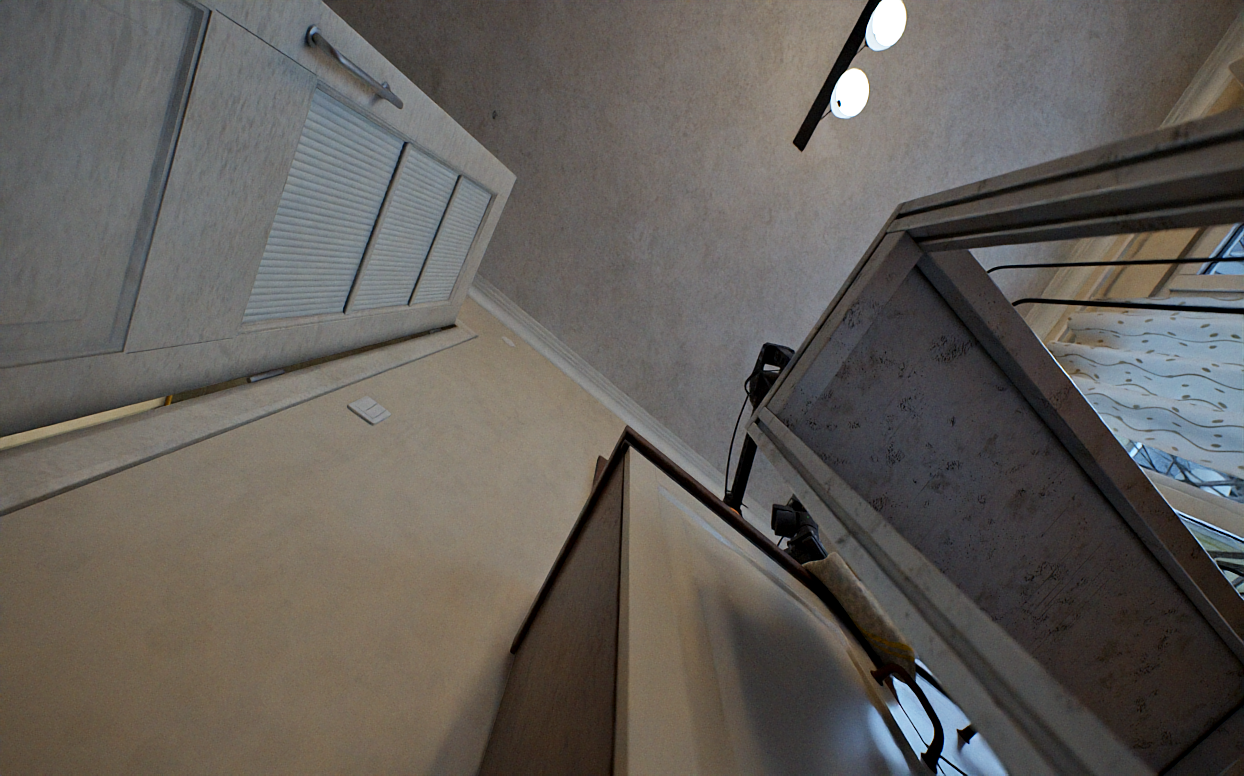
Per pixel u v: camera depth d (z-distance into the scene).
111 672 0.460
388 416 1.109
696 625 0.396
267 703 0.525
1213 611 0.589
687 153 2.374
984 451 0.573
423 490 0.993
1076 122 2.329
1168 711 0.666
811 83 2.295
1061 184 0.309
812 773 0.336
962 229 0.405
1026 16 2.222
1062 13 2.218
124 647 0.481
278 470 0.781
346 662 0.617
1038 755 0.169
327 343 1.096
